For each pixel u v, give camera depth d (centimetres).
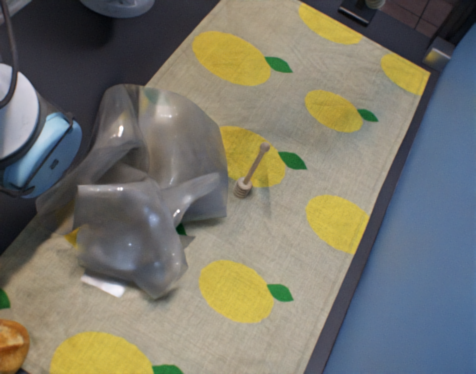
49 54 86.1
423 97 102.9
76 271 69.7
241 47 97.4
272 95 93.5
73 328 66.2
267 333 71.9
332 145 91.2
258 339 71.2
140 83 87.7
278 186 84.2
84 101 83.3
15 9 151.9
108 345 66.2
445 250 54.9
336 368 67.0
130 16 94.3
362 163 90.8
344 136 92.9
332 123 93.7
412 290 57.4
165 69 90.4
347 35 106.3
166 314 69.9
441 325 46.5
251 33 99.9
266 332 72.0
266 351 70.7
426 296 53.0
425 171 78.3
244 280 74.9
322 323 74.6
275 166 86.0
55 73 84.6
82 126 81.0
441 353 43.8
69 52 87.3
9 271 67.7
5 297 66.0
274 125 90.2
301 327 73.5
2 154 52.3
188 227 76.8
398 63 105.9
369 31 108.8
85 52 88.1
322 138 91.4
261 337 71.5
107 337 66.6
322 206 84.4
